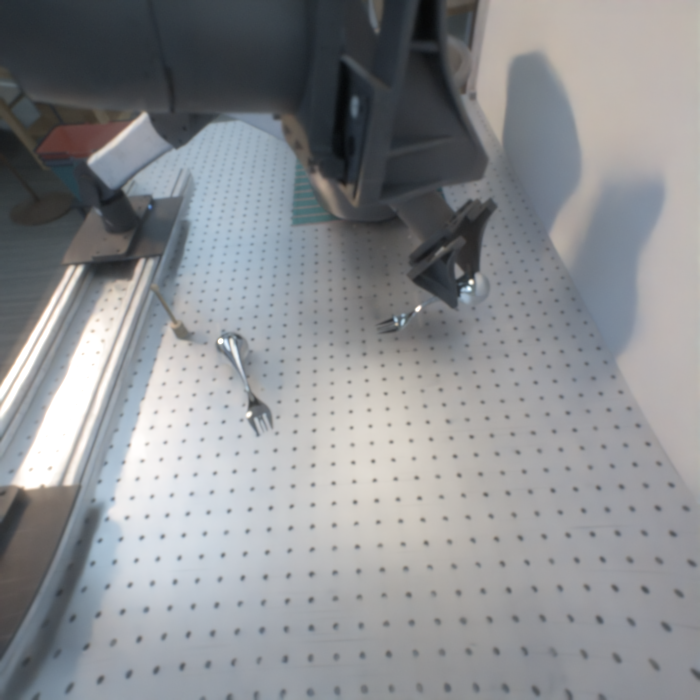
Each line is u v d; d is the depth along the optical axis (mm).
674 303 492
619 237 581
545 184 790
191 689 433
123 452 603
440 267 595
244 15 166
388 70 169
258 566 495
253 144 1129
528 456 543
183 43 164
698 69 472
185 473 574
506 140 968
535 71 801
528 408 584
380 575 477
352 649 438
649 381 545
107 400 635
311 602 478
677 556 465
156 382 673
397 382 629
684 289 477
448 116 206
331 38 171
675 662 421
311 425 599
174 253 873
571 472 526
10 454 619
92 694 444
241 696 425
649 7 544
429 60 184
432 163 221
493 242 800
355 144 192
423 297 731
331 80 181
